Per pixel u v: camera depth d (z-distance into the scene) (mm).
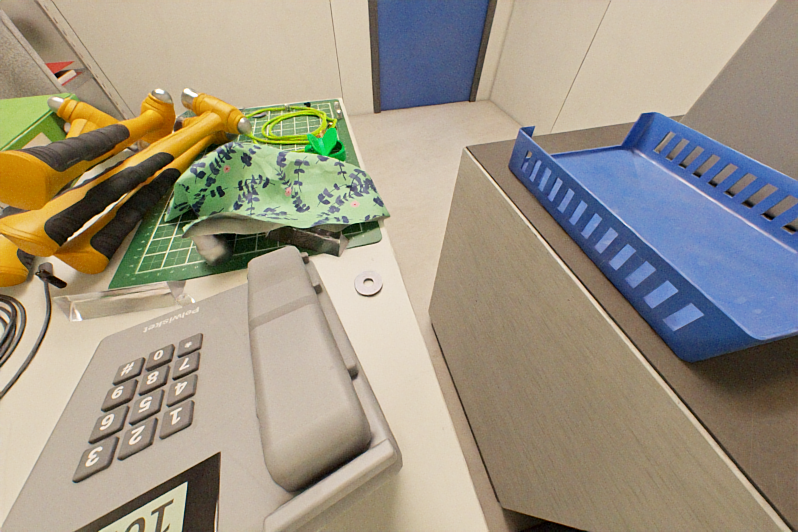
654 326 264
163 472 137
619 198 393
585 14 1466
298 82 1982
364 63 1995
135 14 1541
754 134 365
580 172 436
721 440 209
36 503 134
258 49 1788
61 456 151
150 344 212
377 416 145
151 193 343
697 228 352
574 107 1635
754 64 354
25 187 203
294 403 123
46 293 272
